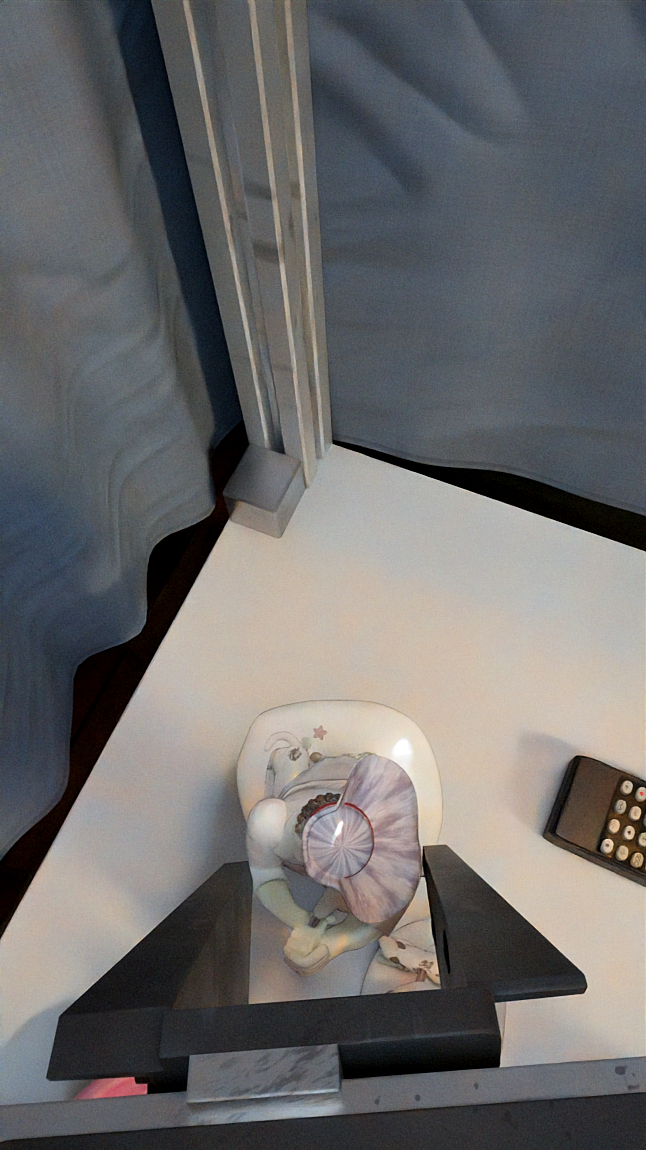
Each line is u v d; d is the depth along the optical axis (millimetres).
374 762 210
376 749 331
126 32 317
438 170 354
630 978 420
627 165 331
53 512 371
